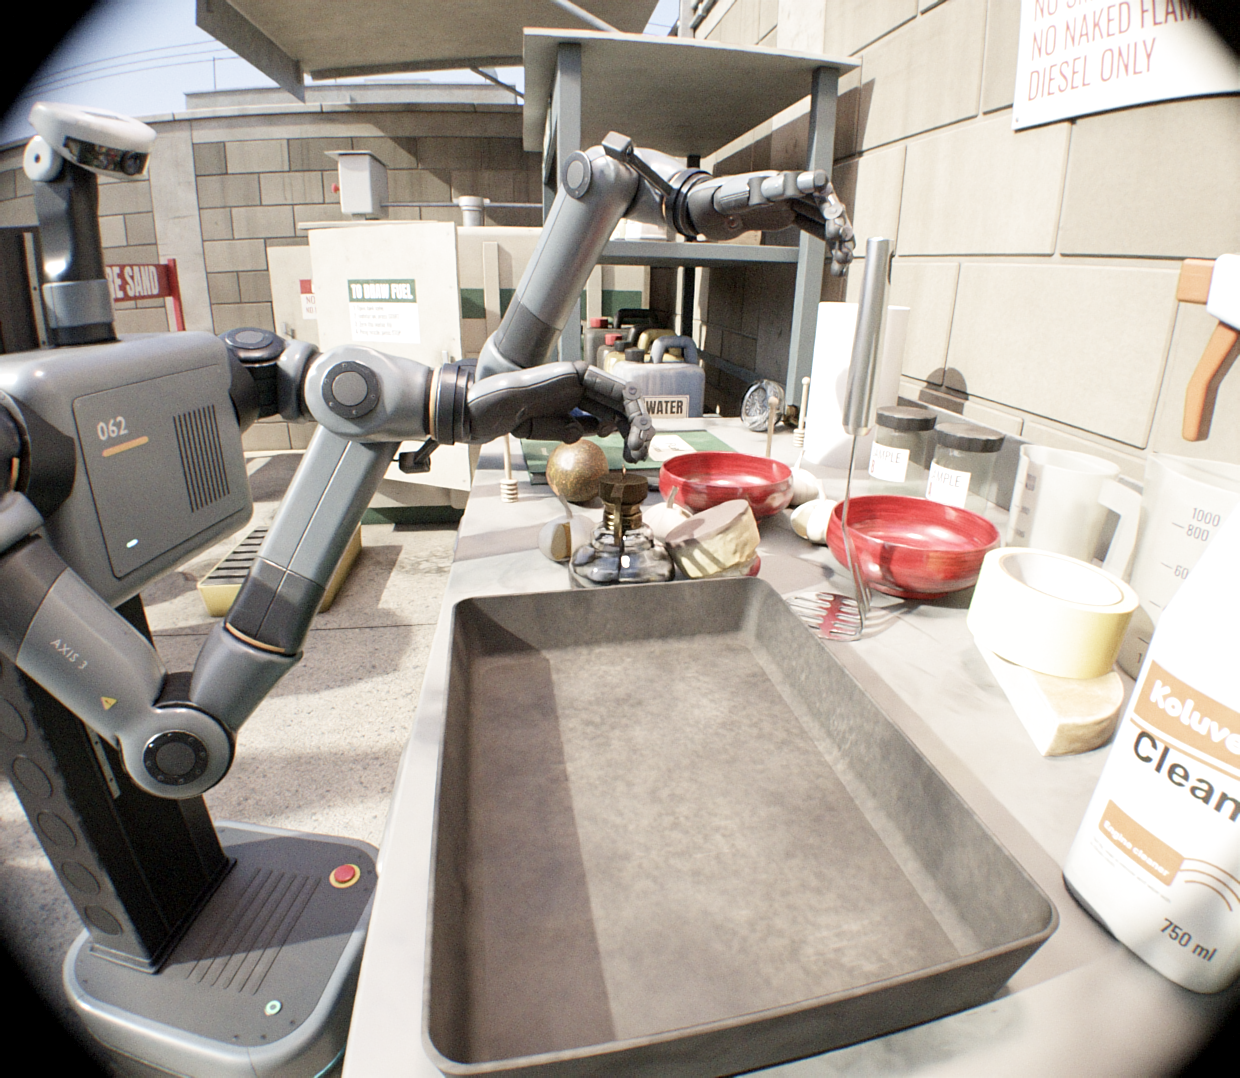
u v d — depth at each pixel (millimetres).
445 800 275
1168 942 229
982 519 589
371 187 2684
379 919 265
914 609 543
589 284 2711
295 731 1727
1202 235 568
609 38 1052
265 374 793
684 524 584
